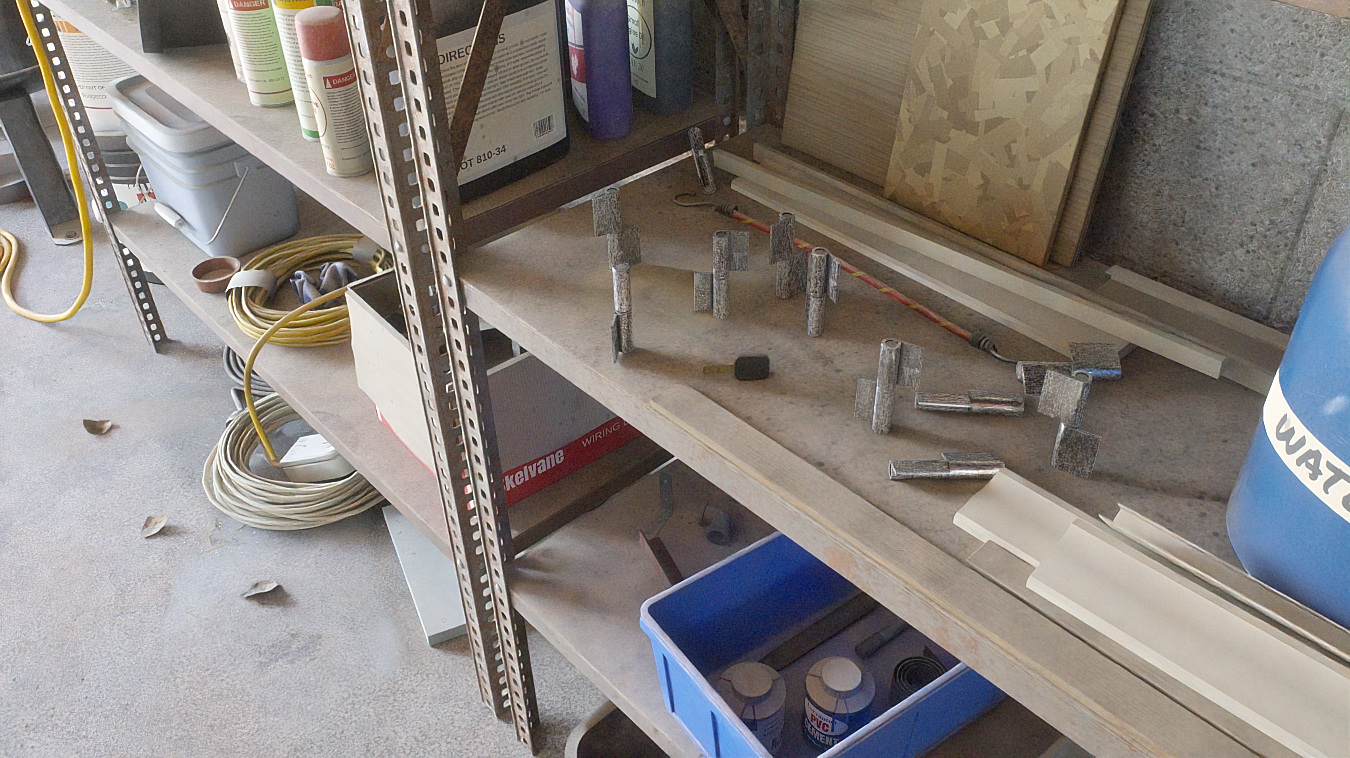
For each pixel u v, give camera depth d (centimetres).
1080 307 95.1
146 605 174.2
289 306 185.8
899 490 81.9
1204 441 85.6
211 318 183.5
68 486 196.1
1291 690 64.7
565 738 153.8
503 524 131.5
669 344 96.8
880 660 122.2
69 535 186.6
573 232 112.3
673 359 95.1
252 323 177.4
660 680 115.0
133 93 196.1
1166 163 99.8
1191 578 72.4
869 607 126.5
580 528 139.6
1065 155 100.2
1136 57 95.0
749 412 89.3
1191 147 97.5
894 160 114.0
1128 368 93.0
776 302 101.7
